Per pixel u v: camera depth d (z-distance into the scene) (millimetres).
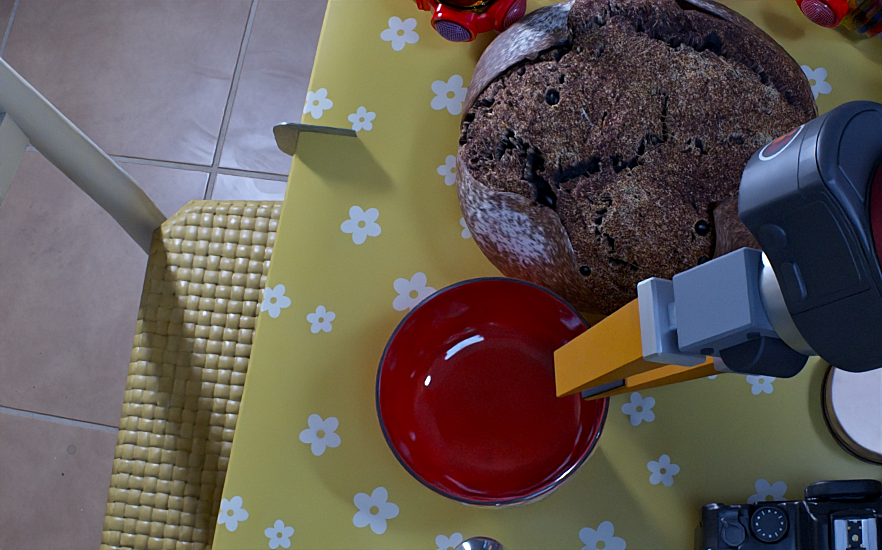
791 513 703
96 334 1648
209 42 1747
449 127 865
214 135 1708
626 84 763
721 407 798
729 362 606
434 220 848
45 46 1771
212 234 1184
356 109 874
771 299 577
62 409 1624
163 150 1709
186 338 1160
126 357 1635
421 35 885
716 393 801
